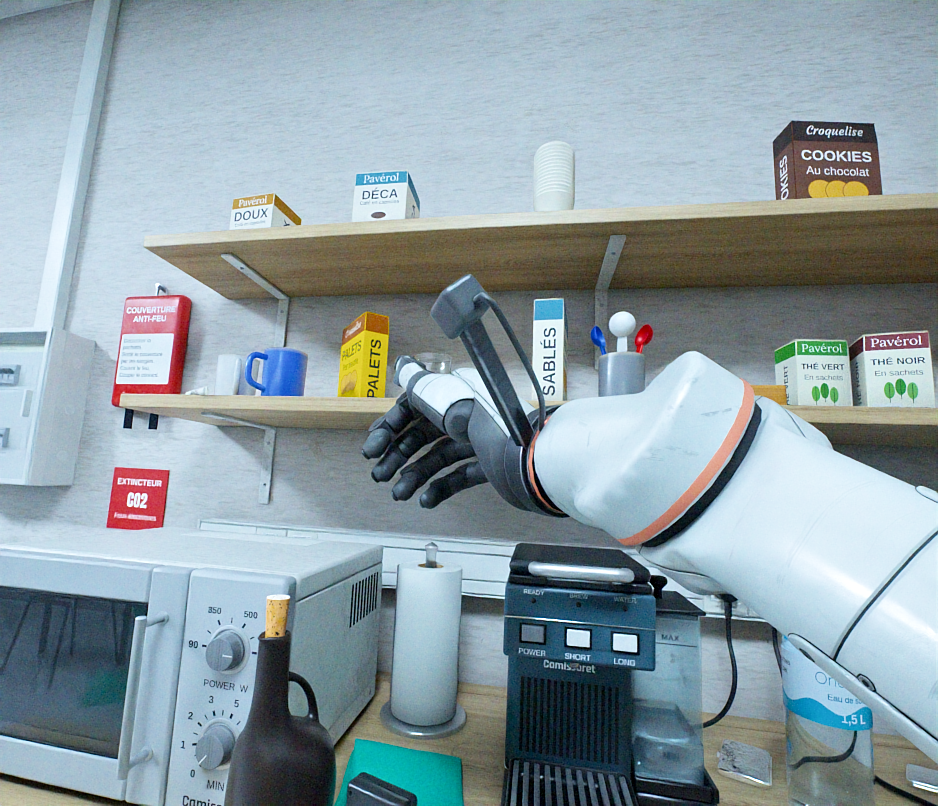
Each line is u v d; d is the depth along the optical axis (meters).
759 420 0.183
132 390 1.107
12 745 0.545
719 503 0.170
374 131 1.131
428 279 0.972
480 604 0.931
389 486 0.998
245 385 0.911
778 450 0.156
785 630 0.134
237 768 0.402
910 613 0.105
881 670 0.108
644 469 0.177
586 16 1.073
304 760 0.404
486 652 0.916
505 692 0.877
